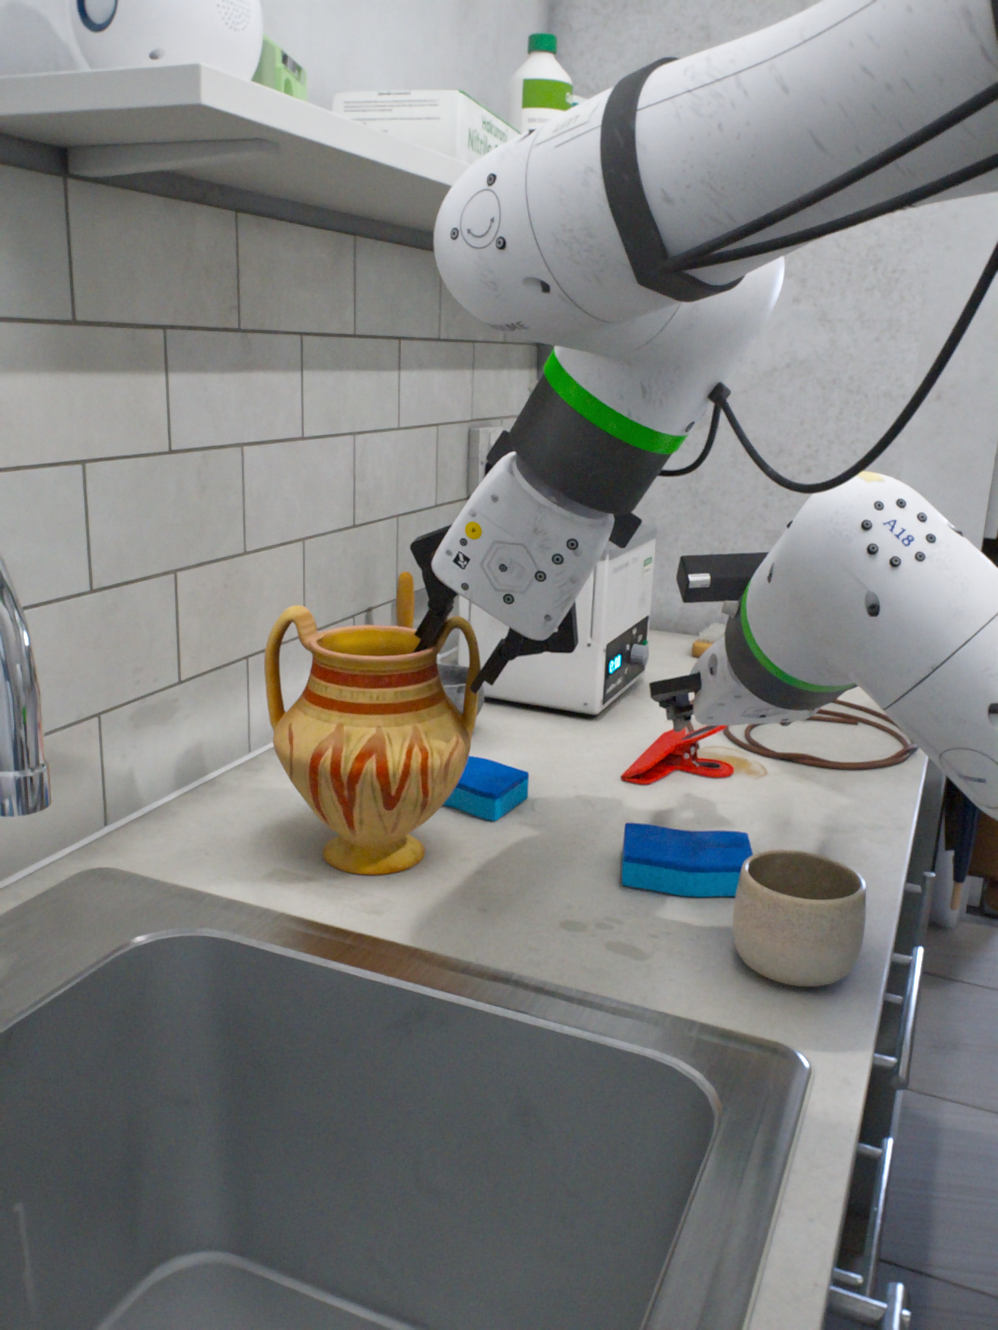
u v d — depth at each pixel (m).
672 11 1.465
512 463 0.765
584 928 0.801
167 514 0.942
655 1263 0.674
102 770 0.915
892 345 1.455
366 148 0.790
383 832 0.853
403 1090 0.736
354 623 1.260
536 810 1.004
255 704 1.102
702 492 1.599
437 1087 0.724
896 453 1.484
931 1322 1.583
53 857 0.872
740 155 0.469
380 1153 0.752
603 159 0.502
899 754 1.161
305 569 1.150
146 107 0.644
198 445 0.967
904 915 1.628
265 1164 0.795
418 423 1.332
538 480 0.754
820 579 0.651
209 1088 0.798
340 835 0.900
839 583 0.644
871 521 0.639
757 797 1.053
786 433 1.534
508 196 0.545
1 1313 0.678
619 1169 0.682
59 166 0.796
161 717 0.973
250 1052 0.782
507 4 1.408
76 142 0.770
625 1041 0.669
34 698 0.451
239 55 0.715
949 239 1.401
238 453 1.020
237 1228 0.816
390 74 1.180
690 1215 0.536
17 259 0.764
